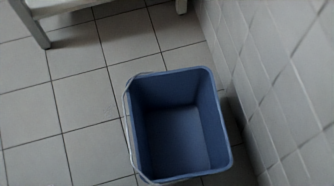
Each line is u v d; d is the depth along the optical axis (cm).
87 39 146.5
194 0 146.3
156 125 134.6
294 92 78.4
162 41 145.8
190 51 144.3
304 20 65.9
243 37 100.8
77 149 132.4
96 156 131.5
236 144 132.4
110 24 148.6
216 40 130.0
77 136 133.9
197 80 120.7
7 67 143.0
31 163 130.9
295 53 72.9
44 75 141.8
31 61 143.7
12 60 144.0
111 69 142.3
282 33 76.2
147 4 151.4
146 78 113.7
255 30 90.6
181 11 146.3
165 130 133.9
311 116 73.7
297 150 85.5
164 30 147.4
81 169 130.1
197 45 145.1
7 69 142.8
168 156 130.9
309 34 65.6
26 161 131.2
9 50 145.4
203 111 129.0
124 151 131.9
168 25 148.1
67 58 144.0
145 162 115.2
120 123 135.3
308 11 63.7
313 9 62.1
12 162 131.1
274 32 80.0
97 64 143.0
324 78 64.6
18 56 144.5
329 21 58.3
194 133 133.4
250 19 91.9
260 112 104.3
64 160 131.2
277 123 93.5
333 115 65.1
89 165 130.5
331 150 69.4
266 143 106.6
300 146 83.7
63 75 141.7
